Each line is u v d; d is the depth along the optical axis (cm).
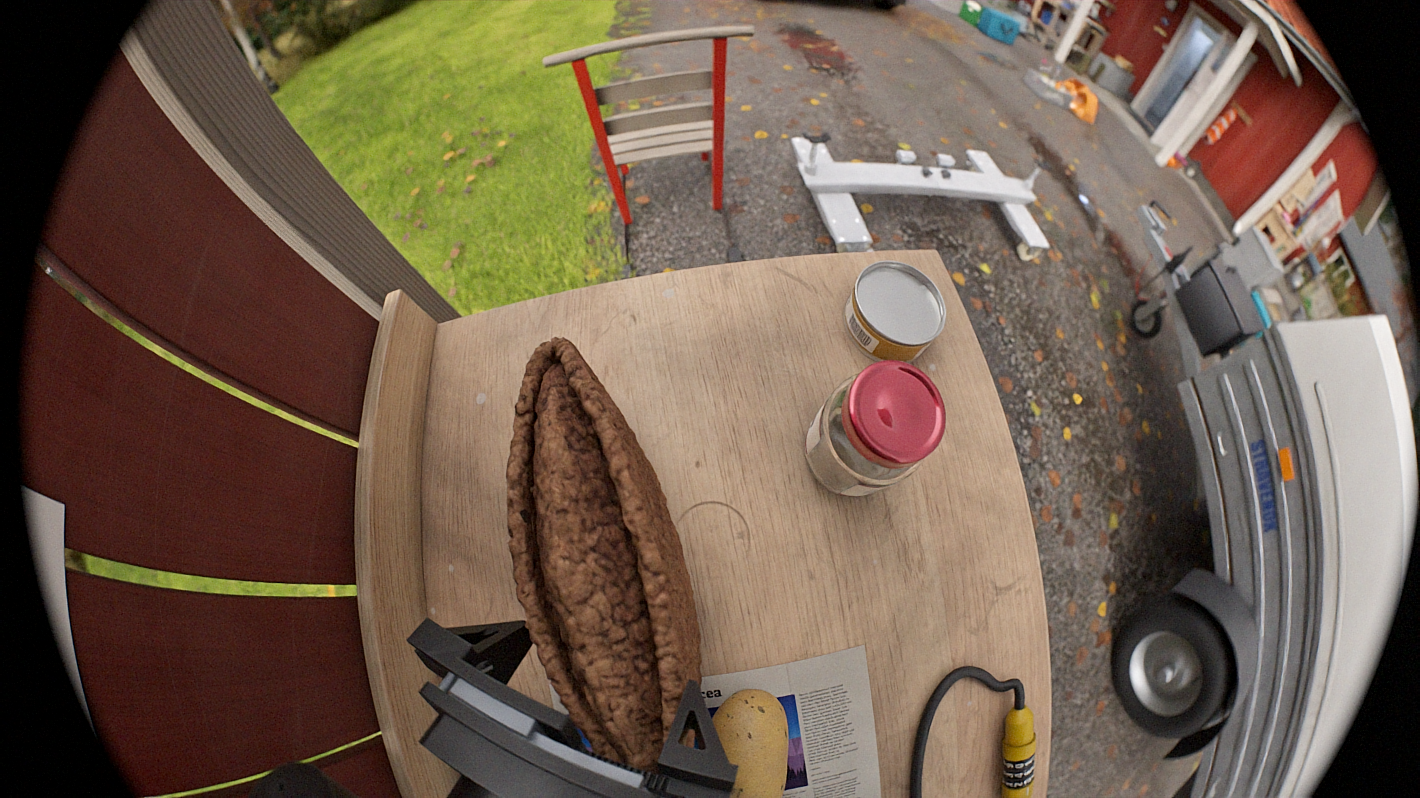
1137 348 124.4
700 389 33.1
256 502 13.5
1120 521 100.4
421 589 26.9
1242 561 42.4
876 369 22.1
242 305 13.0
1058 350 123.2
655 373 33.7
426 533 29.1
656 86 82.4
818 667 25.8
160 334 6.3
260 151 12.2
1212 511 57.9
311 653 14.4
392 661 20.4
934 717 23.8
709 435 31.9
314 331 20.4
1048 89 192.2
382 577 22.6
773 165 151.9
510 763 9.3
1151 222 93.9
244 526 12.1
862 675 25.4
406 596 24.7
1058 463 109.0
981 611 26.5
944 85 191.0
